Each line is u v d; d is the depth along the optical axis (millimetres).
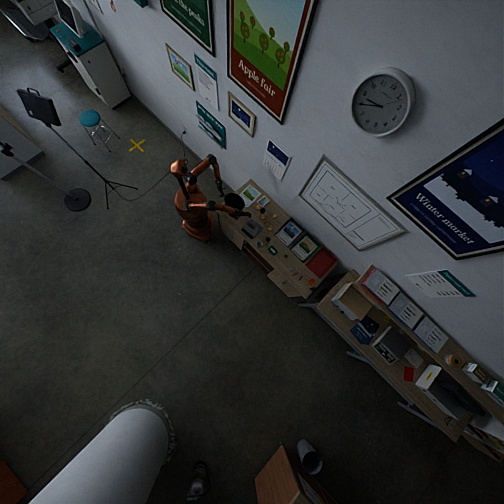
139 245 3595
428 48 965
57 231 3538
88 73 3364
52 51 4187
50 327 3258
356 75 1238
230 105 2218
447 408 2424
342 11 1086
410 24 954
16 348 3170
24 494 2771
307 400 3333
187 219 2794
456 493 3242
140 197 3756
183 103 2912
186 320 3424
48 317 3282
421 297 2193
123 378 3201
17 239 3466
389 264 2191
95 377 3176
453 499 3224
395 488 3194
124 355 3261
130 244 3587
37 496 1743
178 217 3739
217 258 3653
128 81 3764
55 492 1704
